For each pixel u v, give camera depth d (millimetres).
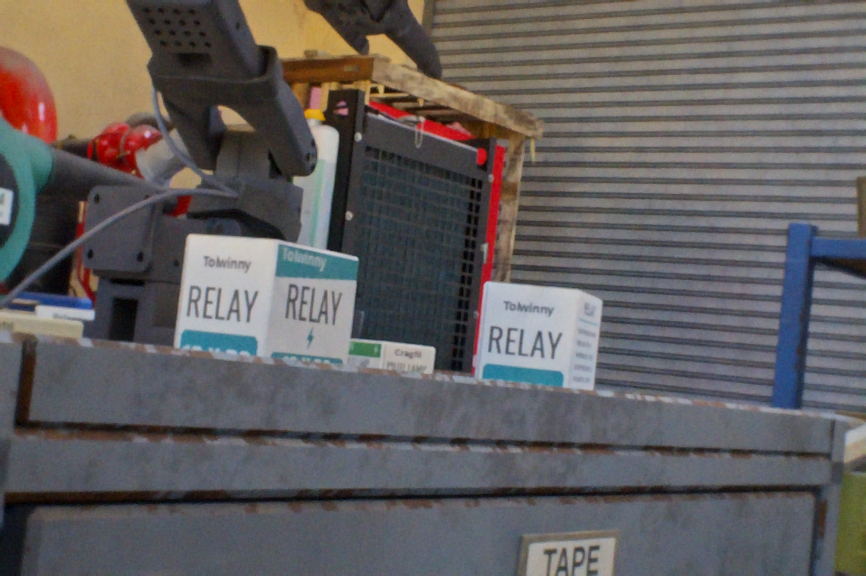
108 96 7032
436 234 3642
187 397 426
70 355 390
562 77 7316
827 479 863
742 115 6712
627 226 6996
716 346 6660
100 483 401
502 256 6324
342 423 486
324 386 477
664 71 6974
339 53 8036
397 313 3525
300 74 5608
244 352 584
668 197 6885
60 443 389
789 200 6528
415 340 3591
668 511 695
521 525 587
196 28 698
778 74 6629
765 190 6601
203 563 438
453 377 540
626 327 6937
